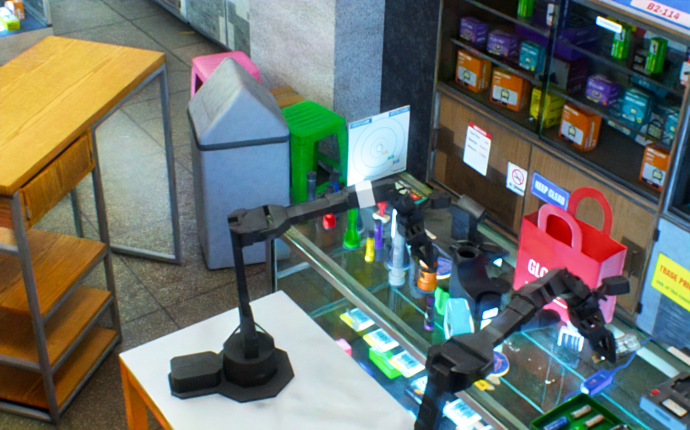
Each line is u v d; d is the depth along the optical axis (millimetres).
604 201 2288
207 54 6108
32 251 3406
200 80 5043
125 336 3751
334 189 2650
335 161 4814
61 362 3290
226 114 3747
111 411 3404
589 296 1950
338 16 4408
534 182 4027
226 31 5944
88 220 4446
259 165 3907
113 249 4229
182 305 3923
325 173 4860
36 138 3057
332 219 2693
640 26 3334
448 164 4515
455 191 4531
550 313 2338
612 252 2315
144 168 4865
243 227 2083
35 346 3306
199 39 6313
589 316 1954
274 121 3821
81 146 3166
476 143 4295
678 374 2176
